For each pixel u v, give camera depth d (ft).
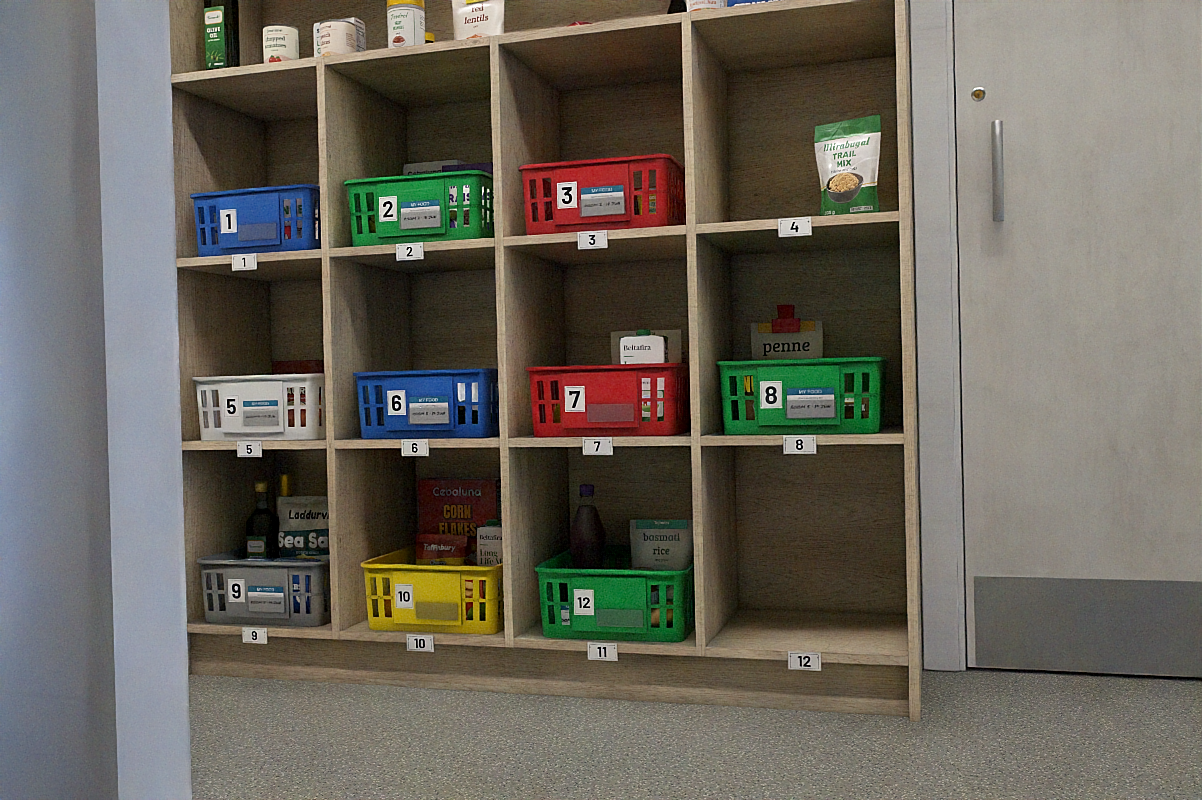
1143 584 7.333
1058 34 7.423
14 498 0.230
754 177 7.985
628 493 8.295
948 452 7.622
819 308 7.871
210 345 8.366
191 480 8.121
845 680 6.747
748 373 6.831
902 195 6.506
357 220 7.728
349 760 6.100
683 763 5.922
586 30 7.036
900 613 7.751
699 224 6.853
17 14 0.233
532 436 7.426
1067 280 7.435
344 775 5.863
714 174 7.502
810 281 7.885
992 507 7.597
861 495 7.812
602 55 7.512
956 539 7.621
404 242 7.496
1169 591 7.290
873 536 7.794
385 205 7.502
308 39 8.990
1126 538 7.361
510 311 7.324
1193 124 7.203
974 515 7.631
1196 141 7.200
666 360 7.299
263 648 7.902
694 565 6.900
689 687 7.024
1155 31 7.256
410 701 7.235
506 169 7.305
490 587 7.368
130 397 0.876
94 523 0.260
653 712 6.861
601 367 7.080
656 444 6.956
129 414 0.874
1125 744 6.056
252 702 7.302
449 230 7.404
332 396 7.597
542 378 7.204
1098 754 5.906
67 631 0.243
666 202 7.015
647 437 6.972
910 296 6.503
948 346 7.609
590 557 7.637
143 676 0.884
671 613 7.280
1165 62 7.243
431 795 5.542
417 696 7.350
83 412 0.254
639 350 7.252
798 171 7.895
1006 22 7.514
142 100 0.896
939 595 7.656
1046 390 7.485
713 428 7.289
